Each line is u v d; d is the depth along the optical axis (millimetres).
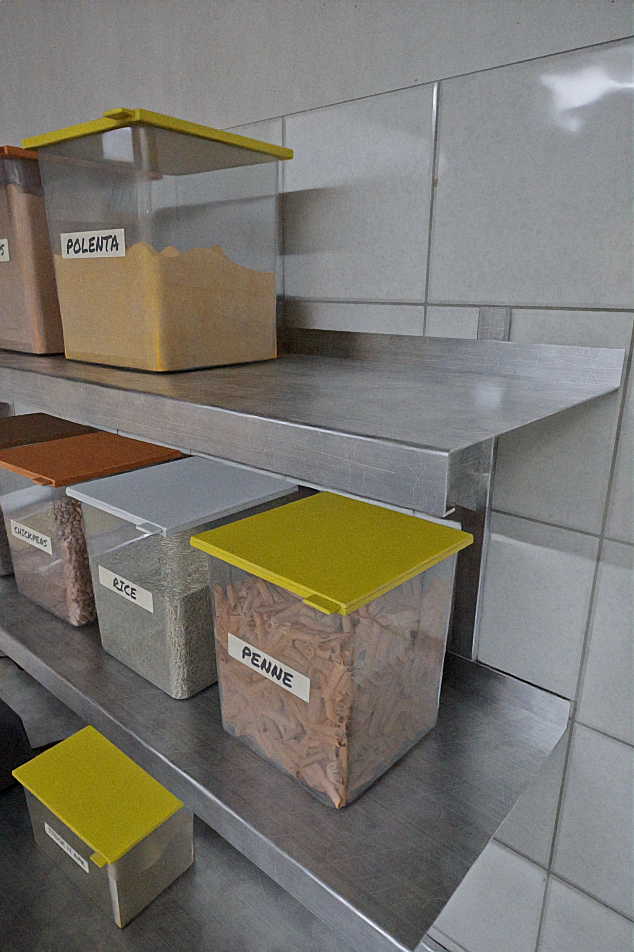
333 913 445
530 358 551
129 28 821
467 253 585
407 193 612
